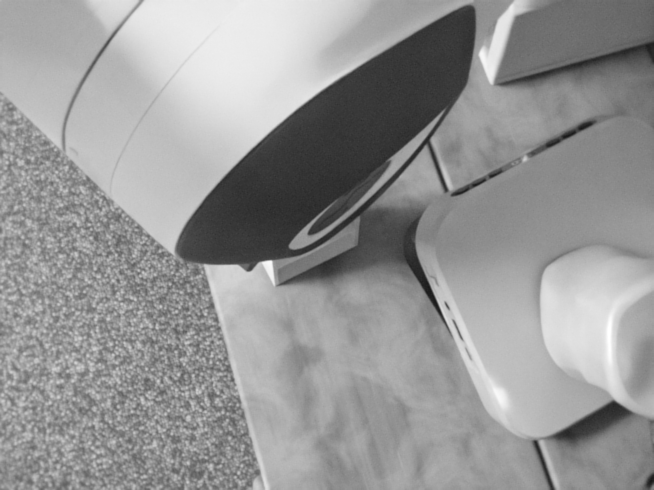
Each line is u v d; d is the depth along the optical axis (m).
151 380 1.486
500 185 0.569
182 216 0.300
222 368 1.491
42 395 1.480
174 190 0.296
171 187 0.296
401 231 0.660
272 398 0.627
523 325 0.584
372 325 0.641
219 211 0.297
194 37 0.286
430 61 0.312
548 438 0.619
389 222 0.662
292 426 0.622
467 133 0.680
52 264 1.540
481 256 0.572
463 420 0.623
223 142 0.287
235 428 1.465
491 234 0.572
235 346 0.637
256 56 0.285
